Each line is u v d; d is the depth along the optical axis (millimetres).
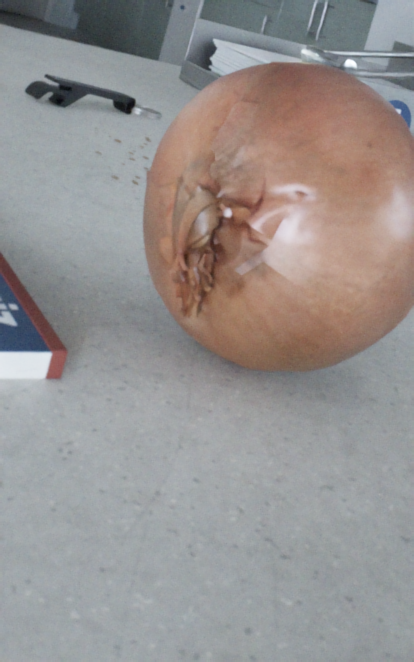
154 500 159
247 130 202
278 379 223
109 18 6718
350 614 144
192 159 205
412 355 266
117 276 261
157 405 193
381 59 3212
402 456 202
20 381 187
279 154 197
